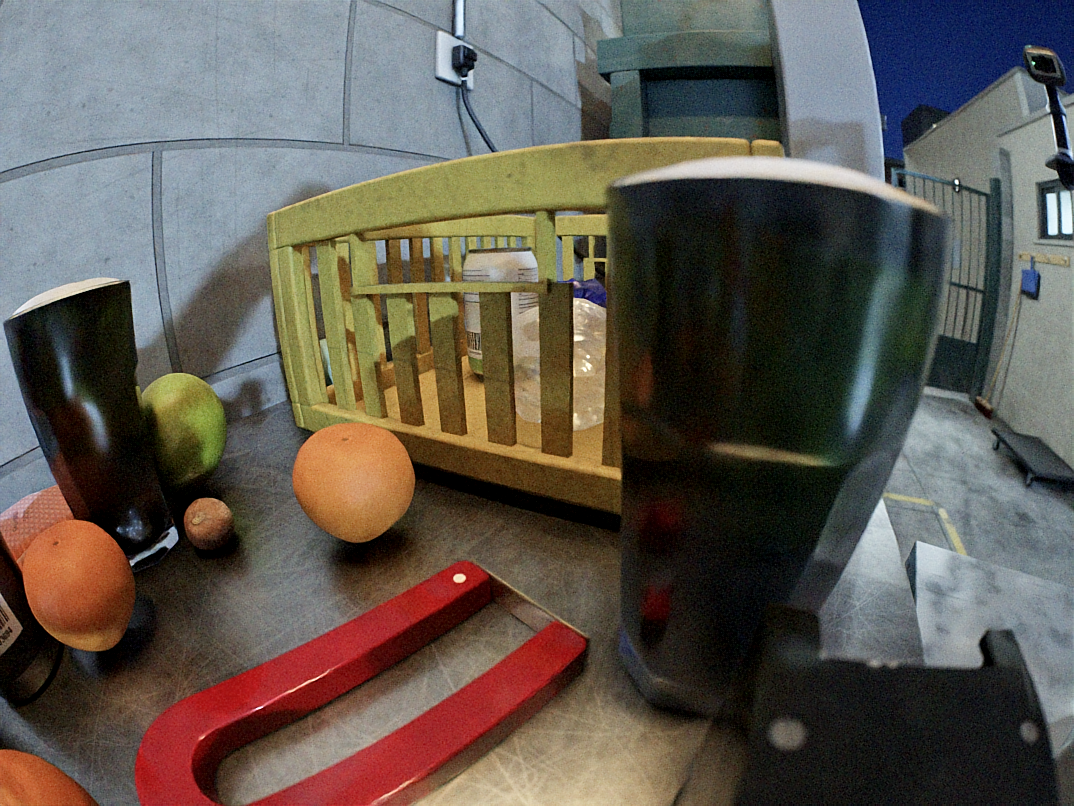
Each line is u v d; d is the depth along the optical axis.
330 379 0.344
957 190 3.128
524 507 0.218
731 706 0.063
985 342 2.323
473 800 0.081
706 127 0.782
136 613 0.121
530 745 0.098
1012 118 1.460
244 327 0.351
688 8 0.635
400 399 0.238
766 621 0.063
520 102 0.675
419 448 0.235
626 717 0.106
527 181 0.157
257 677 0.098
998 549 1.001
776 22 0.406
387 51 0.400
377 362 0.241
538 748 0.097
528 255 0.342
